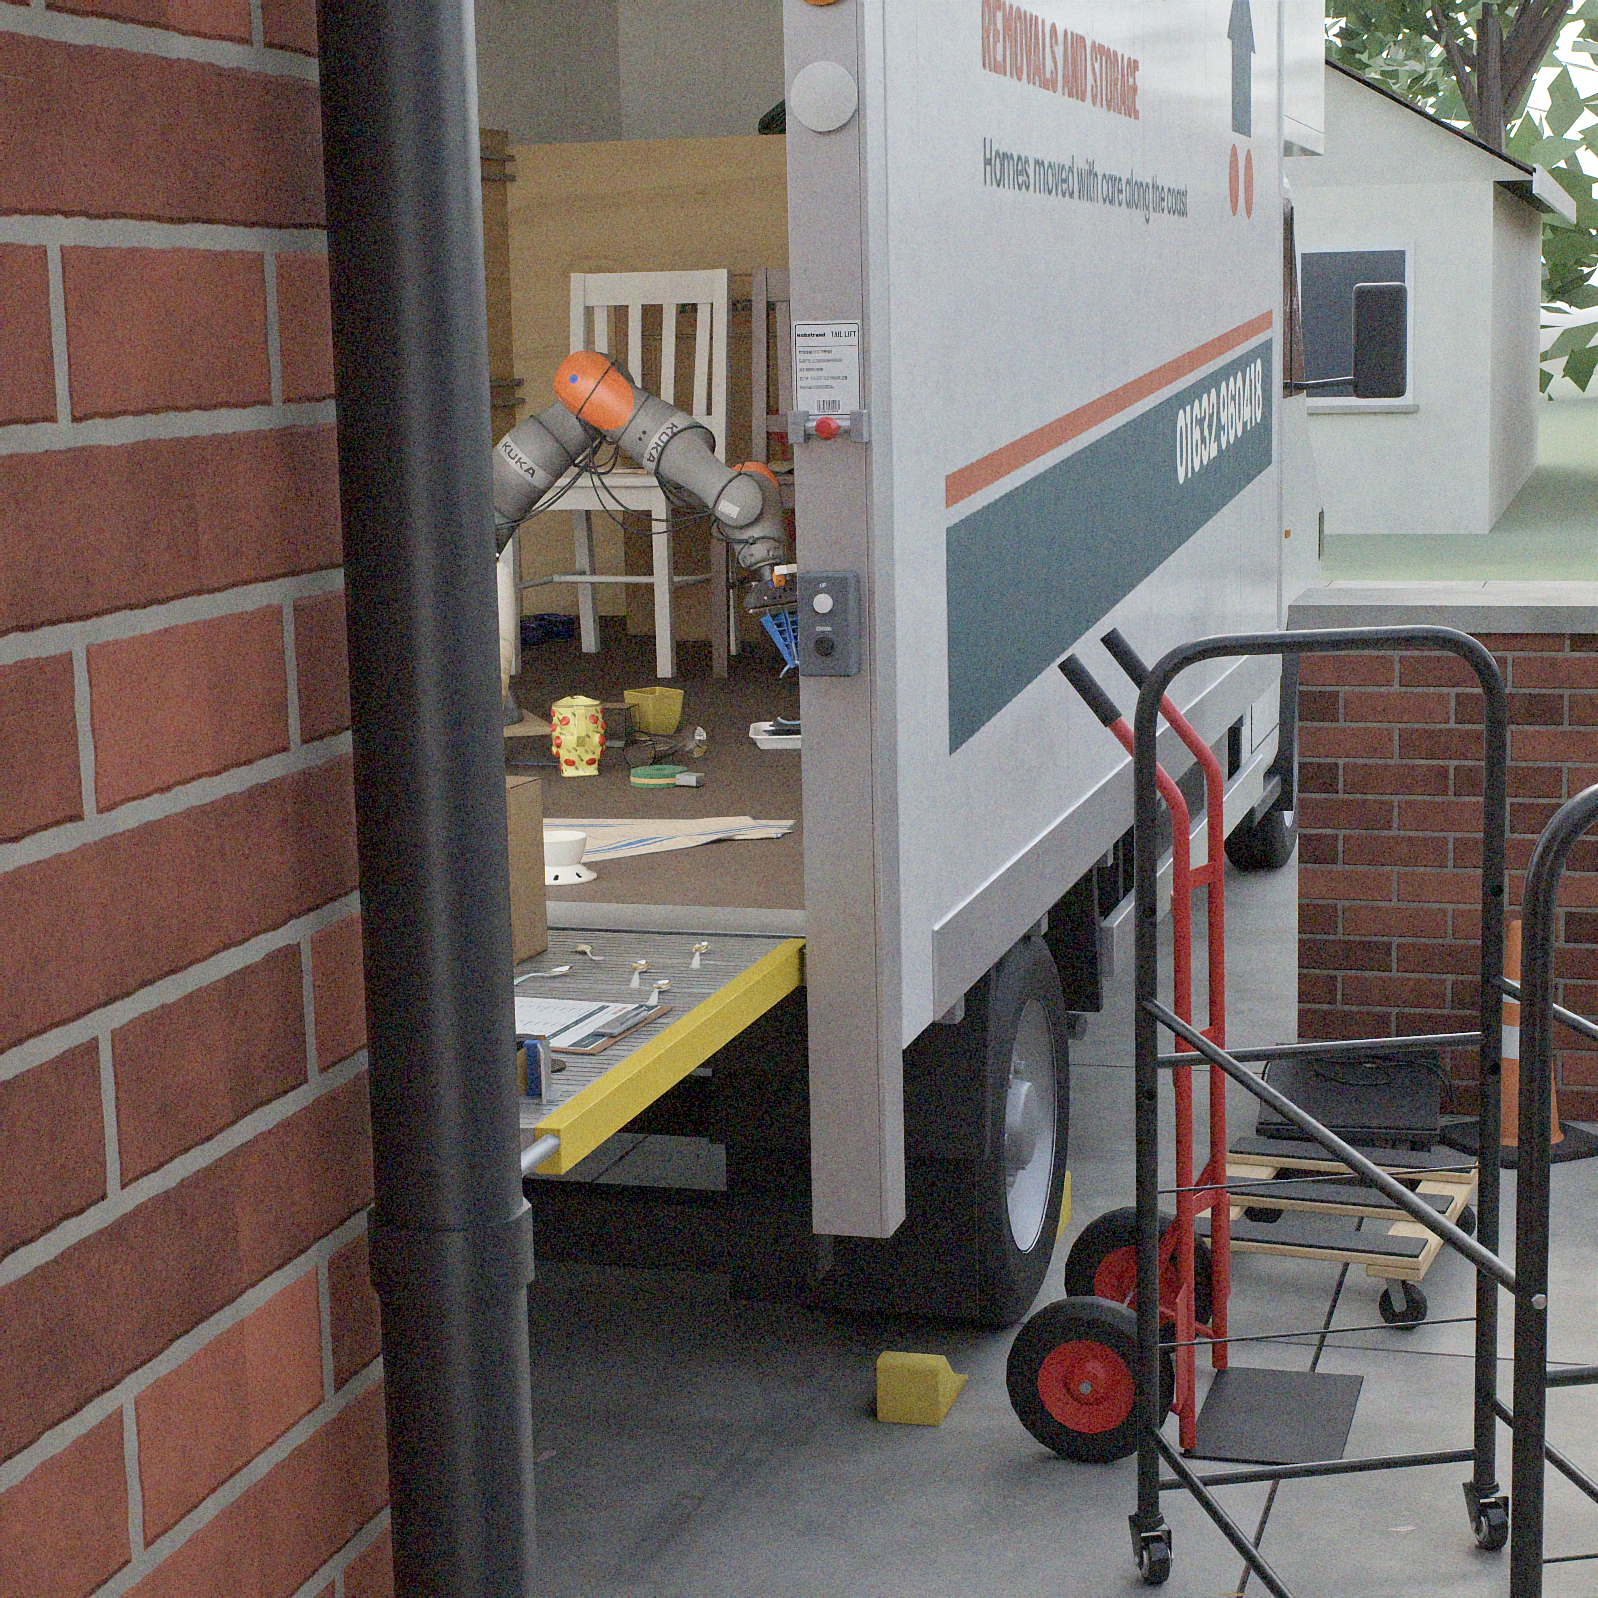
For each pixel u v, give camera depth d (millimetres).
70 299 1098
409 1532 1353
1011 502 4408
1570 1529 4064
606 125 8768
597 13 8673
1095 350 5043
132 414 1145
